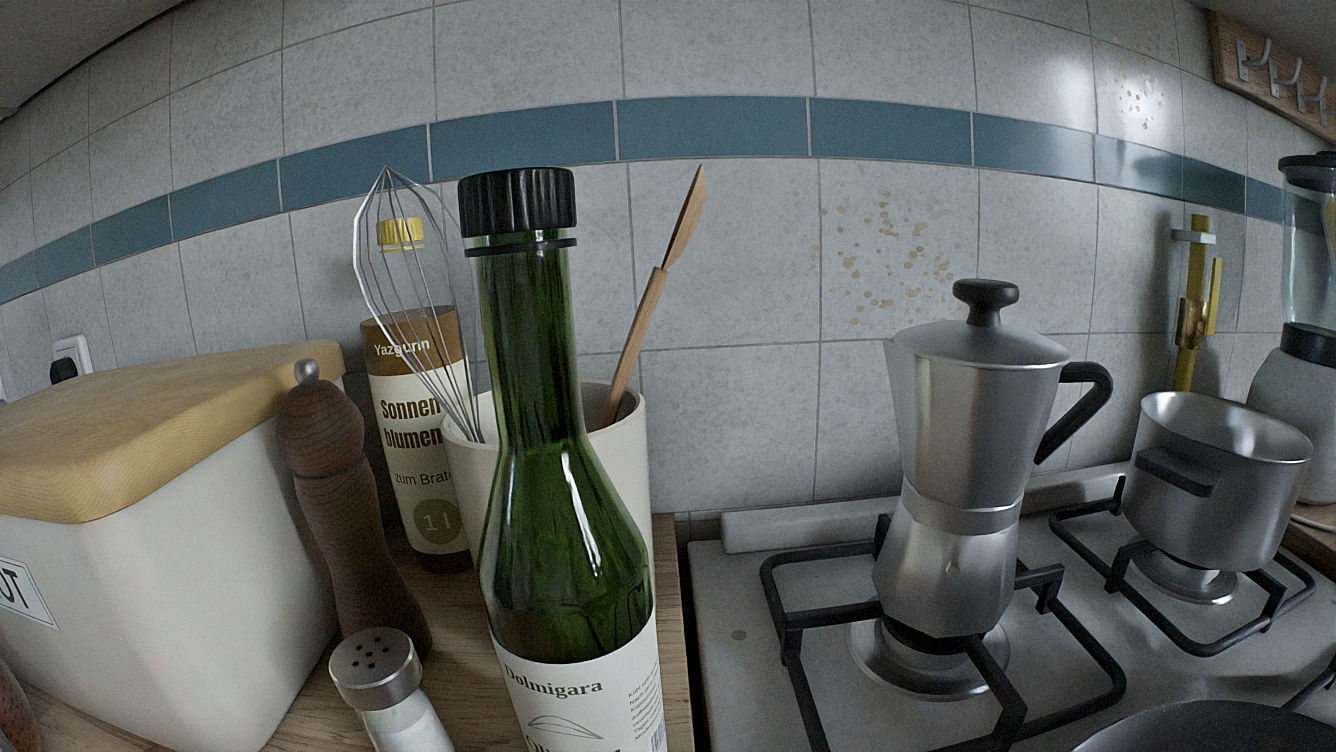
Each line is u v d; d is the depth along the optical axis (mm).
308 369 245
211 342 413
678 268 416
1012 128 384
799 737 266
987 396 230
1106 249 419
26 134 312
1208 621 267
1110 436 482
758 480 475
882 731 261
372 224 393
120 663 169
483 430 340
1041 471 489
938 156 392
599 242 408
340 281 405
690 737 251
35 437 173
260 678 228
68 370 386
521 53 359
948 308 432
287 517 282
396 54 351
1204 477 255
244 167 366
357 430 260
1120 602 316
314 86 352
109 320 396
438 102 367
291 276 401
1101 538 398
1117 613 306
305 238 392
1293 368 334
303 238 392
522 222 134
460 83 363
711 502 480
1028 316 438
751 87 375
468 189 134
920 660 297
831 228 410
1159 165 390
